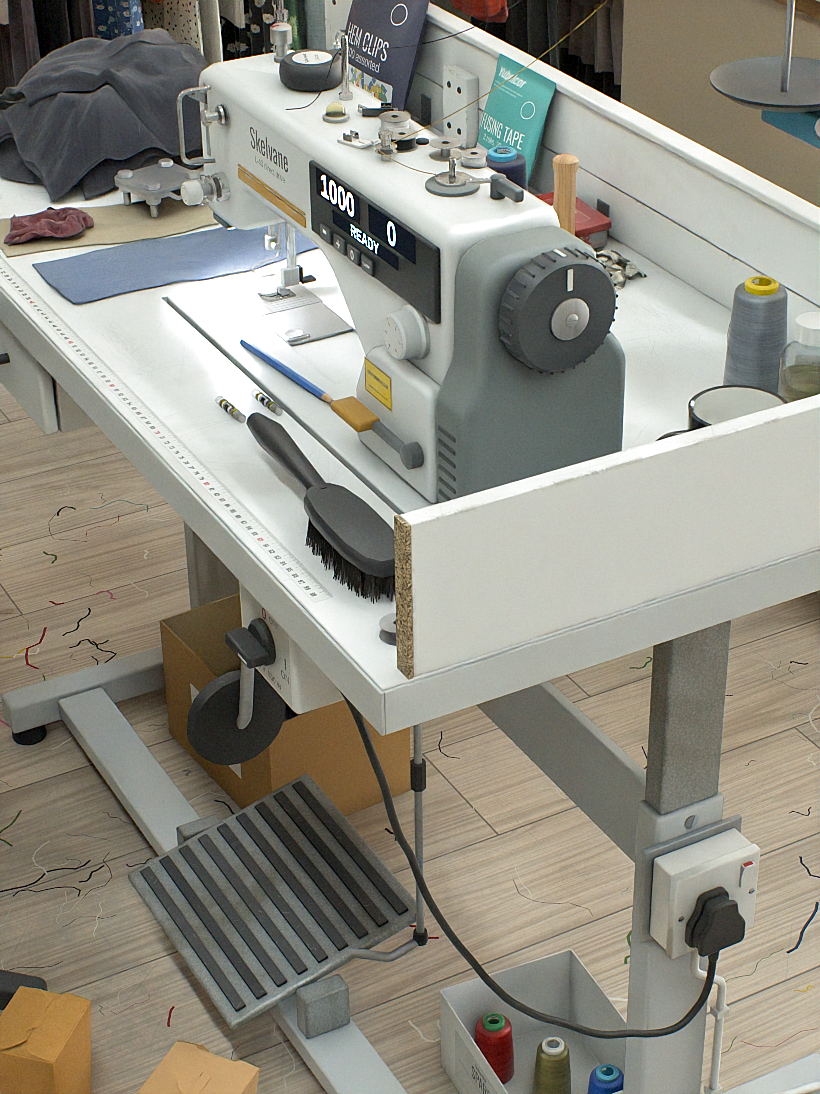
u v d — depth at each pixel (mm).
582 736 2045
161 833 2456
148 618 2945
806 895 2436
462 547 1446
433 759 2664
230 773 2577
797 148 2754
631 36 3021
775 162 2803
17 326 2023
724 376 1808
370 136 1734
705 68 2885
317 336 1936
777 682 2797
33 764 2664
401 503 1678
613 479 1485
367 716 1498
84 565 3066
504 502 1446
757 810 2569
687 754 1789
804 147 2741
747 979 2319
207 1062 2075
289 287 2028
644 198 2059
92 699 2685
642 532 1522
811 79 1800
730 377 1795
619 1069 2102
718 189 1947
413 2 2314
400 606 1455
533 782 2621
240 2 3653
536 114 2154
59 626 2931
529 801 2589
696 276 2016
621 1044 2146
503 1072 2167
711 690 1767
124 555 3088
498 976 2191
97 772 2648
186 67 2280
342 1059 2146
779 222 1879
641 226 2077
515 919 2407
